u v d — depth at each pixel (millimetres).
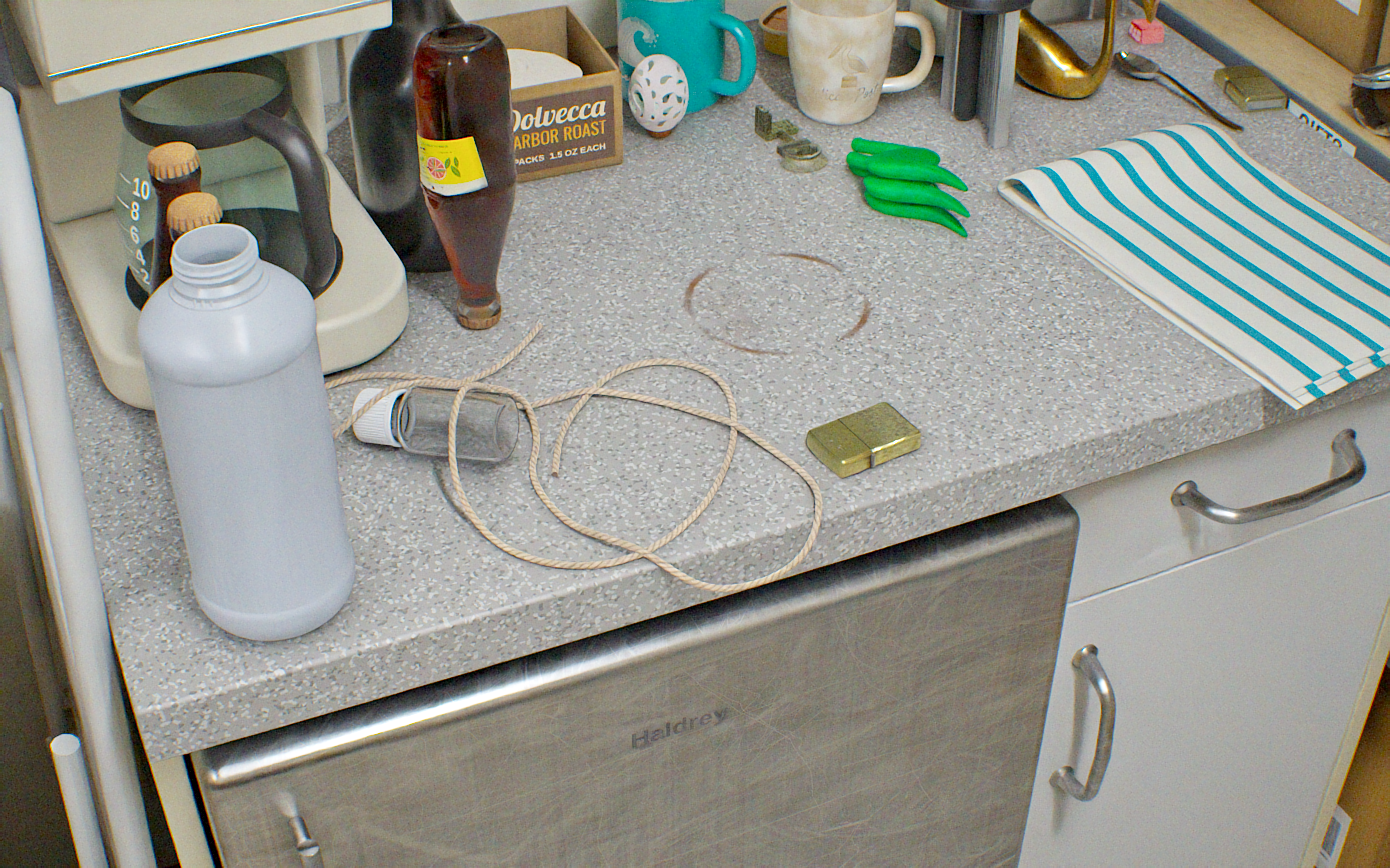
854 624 1098
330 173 1252
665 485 1055
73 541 918
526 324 1183
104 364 1099
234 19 977
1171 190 1301
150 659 944
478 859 1085
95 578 942
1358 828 1661
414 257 1222
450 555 1008
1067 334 1172
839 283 1218
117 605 976
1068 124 1394
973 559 1111
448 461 1073
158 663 941
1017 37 1309
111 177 1199
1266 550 1306
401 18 1144
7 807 1709
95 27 942
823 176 1329
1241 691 1404
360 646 952
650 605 1018
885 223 1278
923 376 1136
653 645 1046
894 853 1260
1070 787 1344
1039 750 1263
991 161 1347
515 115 1287
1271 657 1394
